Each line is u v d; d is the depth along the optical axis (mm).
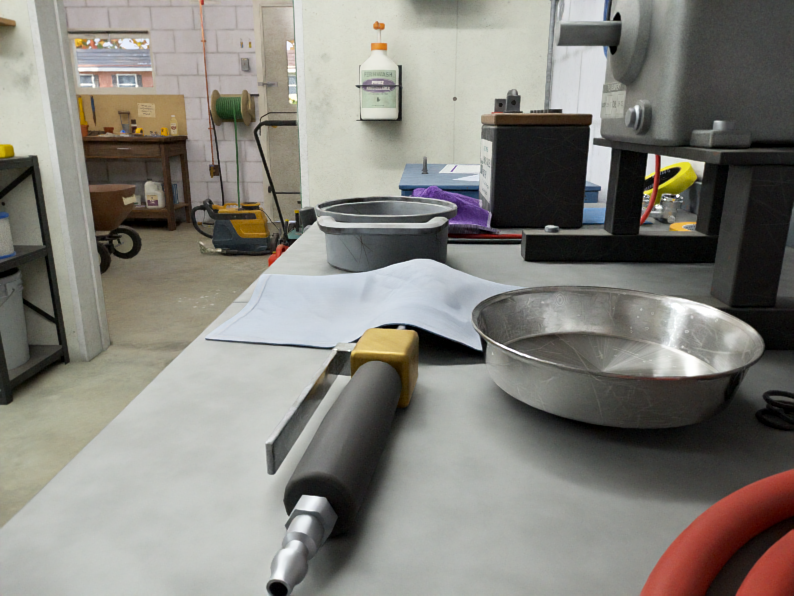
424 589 200
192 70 5862
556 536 226
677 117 428
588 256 657
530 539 224
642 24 454
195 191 6185
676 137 431
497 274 605
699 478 263
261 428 304
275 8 5682
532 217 855
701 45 412
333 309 474
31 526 231
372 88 2163
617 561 213
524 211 853
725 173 628
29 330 2638
